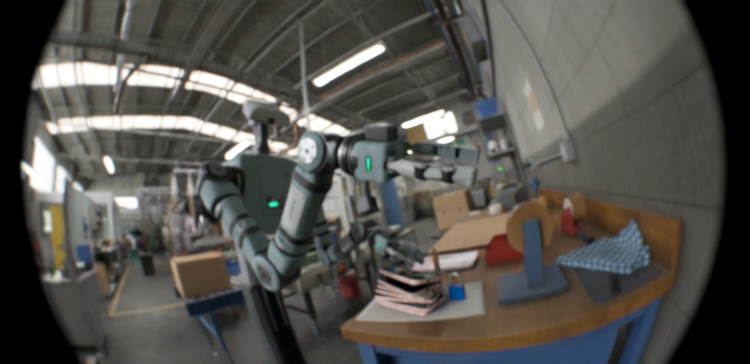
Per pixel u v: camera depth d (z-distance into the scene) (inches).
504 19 37.22
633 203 11.00
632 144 10.38
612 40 8.51
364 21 222.84
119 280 90.48
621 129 11.87
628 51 7.03
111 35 68.22
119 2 49.57
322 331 67.47
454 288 17.77
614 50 8.89
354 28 230.91
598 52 11.57
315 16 202.65
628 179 11.83
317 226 35.84
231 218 18.37
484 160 373.60
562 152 28.45
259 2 162.14
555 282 12.34
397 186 381.97
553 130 34.92
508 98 75.88
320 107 219.32
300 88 318.91
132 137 259.85
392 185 364.10
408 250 25.78
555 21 17.16
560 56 20.63
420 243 201.37
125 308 49.42
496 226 41.30
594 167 20.01
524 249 14.72
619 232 12.67
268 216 25.34
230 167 22.78
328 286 122.46
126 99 167.34
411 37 256.06
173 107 252.31
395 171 10.98
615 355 7.02
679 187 4.01
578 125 22.59
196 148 443.12
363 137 11.65
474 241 35.32
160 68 169.59
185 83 114.07
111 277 75.86
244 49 221.15
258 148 29.24
